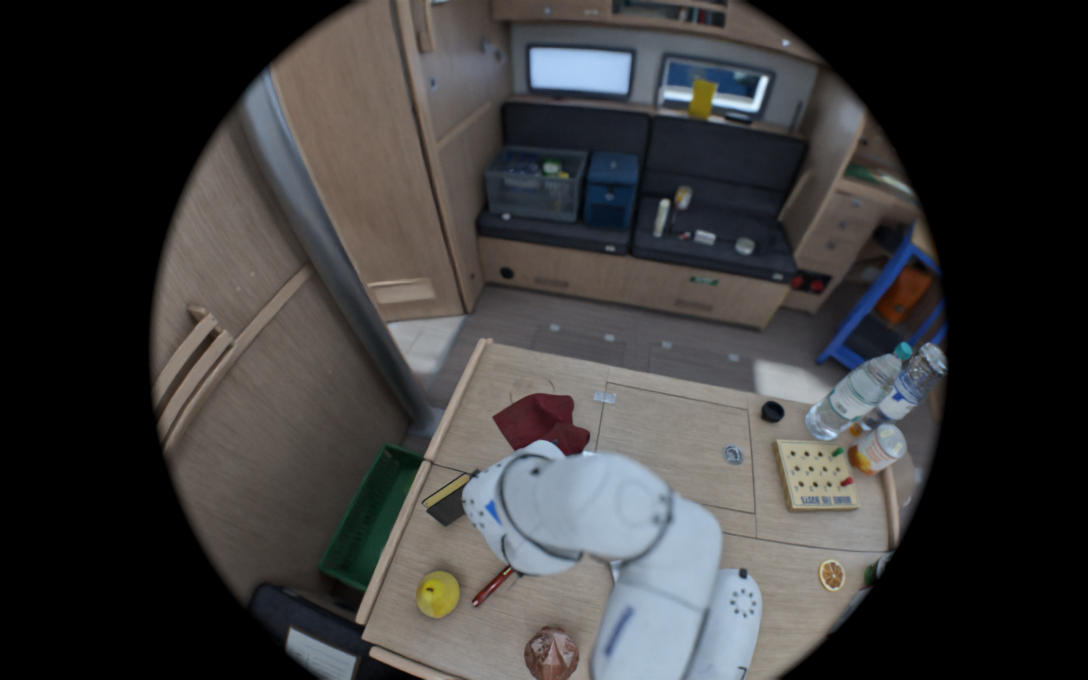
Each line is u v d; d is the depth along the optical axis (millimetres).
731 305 1874
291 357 888
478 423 830
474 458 777
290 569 958
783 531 665
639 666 216
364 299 983
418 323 2009
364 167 1314
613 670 221
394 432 1482
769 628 556
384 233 1561
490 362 942
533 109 1839
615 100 1924
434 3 1078
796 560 628
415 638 562
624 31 1635
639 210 1920
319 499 1072
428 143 1286
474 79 1524
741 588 369
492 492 420
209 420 671
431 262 1721
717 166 1817
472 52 1441
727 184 1876
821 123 1490
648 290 1940
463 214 1736
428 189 1427
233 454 743
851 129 1218
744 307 1861
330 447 1097
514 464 382
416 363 1831
